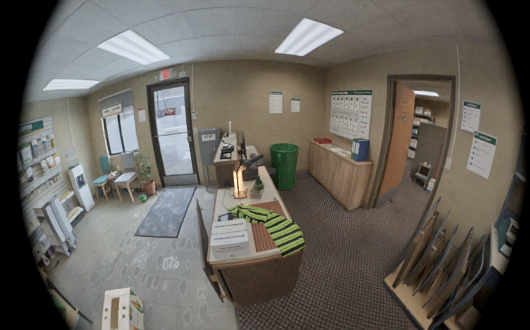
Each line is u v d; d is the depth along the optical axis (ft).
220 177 4.819
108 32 1.745
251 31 4.793
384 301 2.577
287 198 8.753
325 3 2.799
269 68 9.029
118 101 6.375
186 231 5.830
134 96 6.857
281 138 10.698
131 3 1.412
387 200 7.467
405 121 5.968
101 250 3.039
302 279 4.059
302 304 3.222
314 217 7.071
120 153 7.575
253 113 9.658
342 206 7.700
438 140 7.126
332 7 2.914
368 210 7.056
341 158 7.627
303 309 3.065
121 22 1.771
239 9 3.243
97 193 6.414
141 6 1.713
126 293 1.824
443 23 1.246
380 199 7.002
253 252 2.634
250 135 10.036
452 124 2.456
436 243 2.253
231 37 5.154
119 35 2.212
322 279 3.960
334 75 9.142
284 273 3.029
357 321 2.334
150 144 8.158
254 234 3.092
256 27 4.491
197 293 3.301
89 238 3.103
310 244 5.500
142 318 1.757
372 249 4.677
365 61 6.225
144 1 1.615
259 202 4.253
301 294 3.545
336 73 8.889
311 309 3.032
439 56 2.342
